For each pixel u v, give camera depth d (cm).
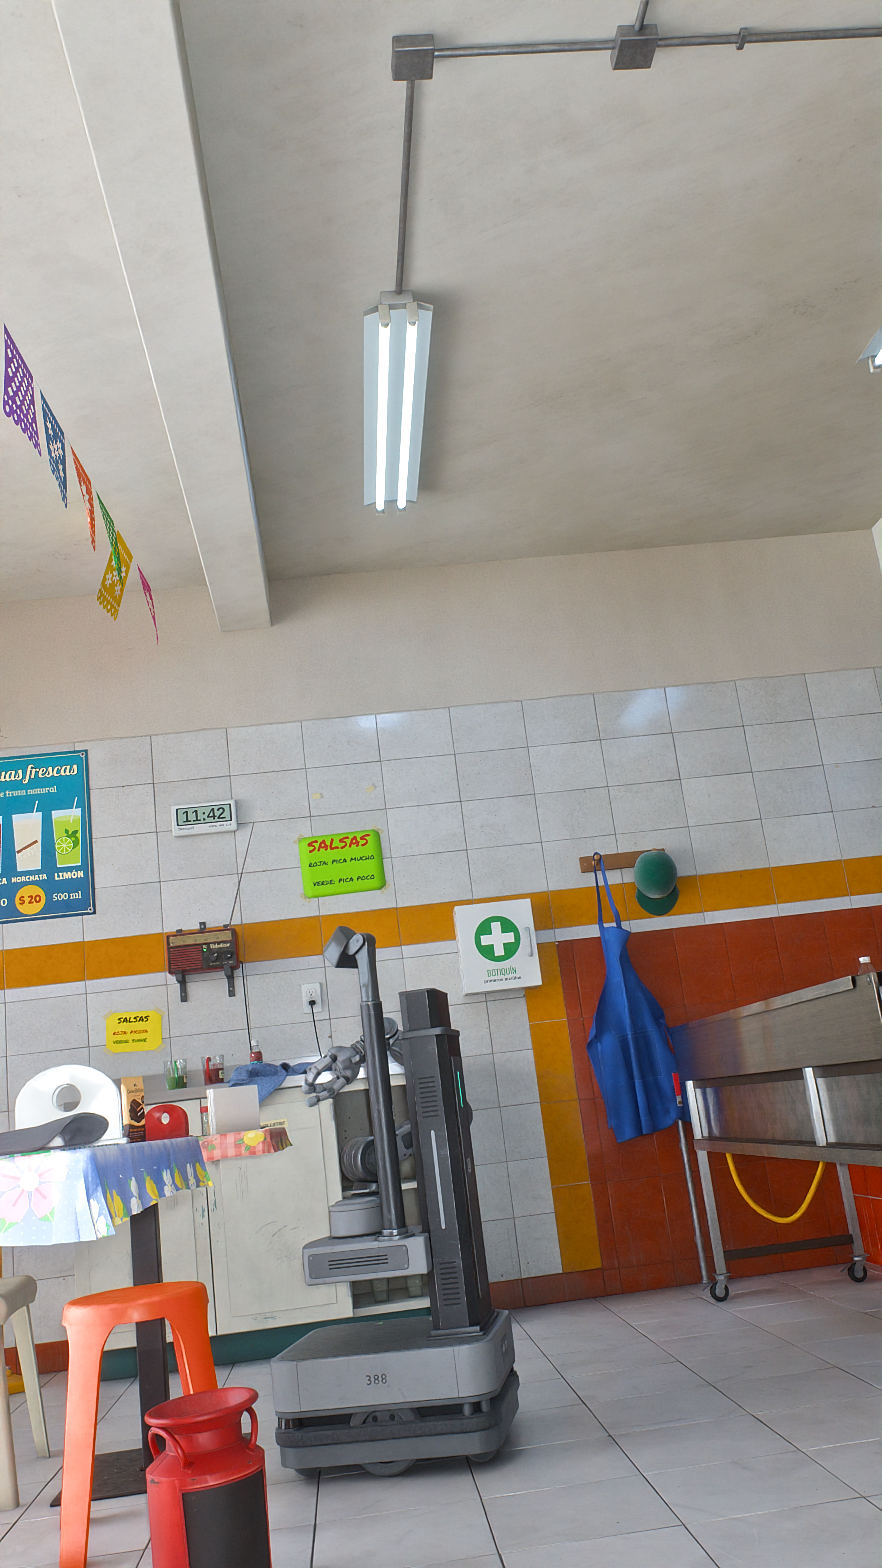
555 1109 491.4
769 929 515.0
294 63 280.3
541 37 281.4
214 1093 301.1
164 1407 223.2
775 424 463.4
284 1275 431.4
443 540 525.0
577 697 536.0
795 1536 209.6
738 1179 483.3
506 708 532.8
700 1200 485.8
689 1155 489.9
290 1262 432.6
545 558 552.6
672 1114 485.4
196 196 285.4
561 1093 493.1
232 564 472.2
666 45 285.2
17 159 297.7
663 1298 454.3
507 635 542.2
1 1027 486.7
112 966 495.2
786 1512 221.4
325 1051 491.8
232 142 300.5
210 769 518.1
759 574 556.8
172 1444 210.3
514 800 522.6
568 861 517.3
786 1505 224.9
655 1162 488.5
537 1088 493.0
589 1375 346.5
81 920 499.1
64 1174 88.4
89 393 393.1
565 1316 442.1
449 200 328.5
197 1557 205.1
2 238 322.6
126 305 354.1
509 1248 477.1
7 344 330.8
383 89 290.4
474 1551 221.1
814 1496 227.8
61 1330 460.4
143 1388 304.6
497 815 520.5
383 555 532.1
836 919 517.8
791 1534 210.7
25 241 324.6
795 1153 346.6
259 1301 428.8
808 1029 324.0
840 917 518.2
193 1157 147.7
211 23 267.6
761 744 535.5
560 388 422.4
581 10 275.6
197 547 504.4
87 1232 87.3
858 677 546.2
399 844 514.8
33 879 501.7
